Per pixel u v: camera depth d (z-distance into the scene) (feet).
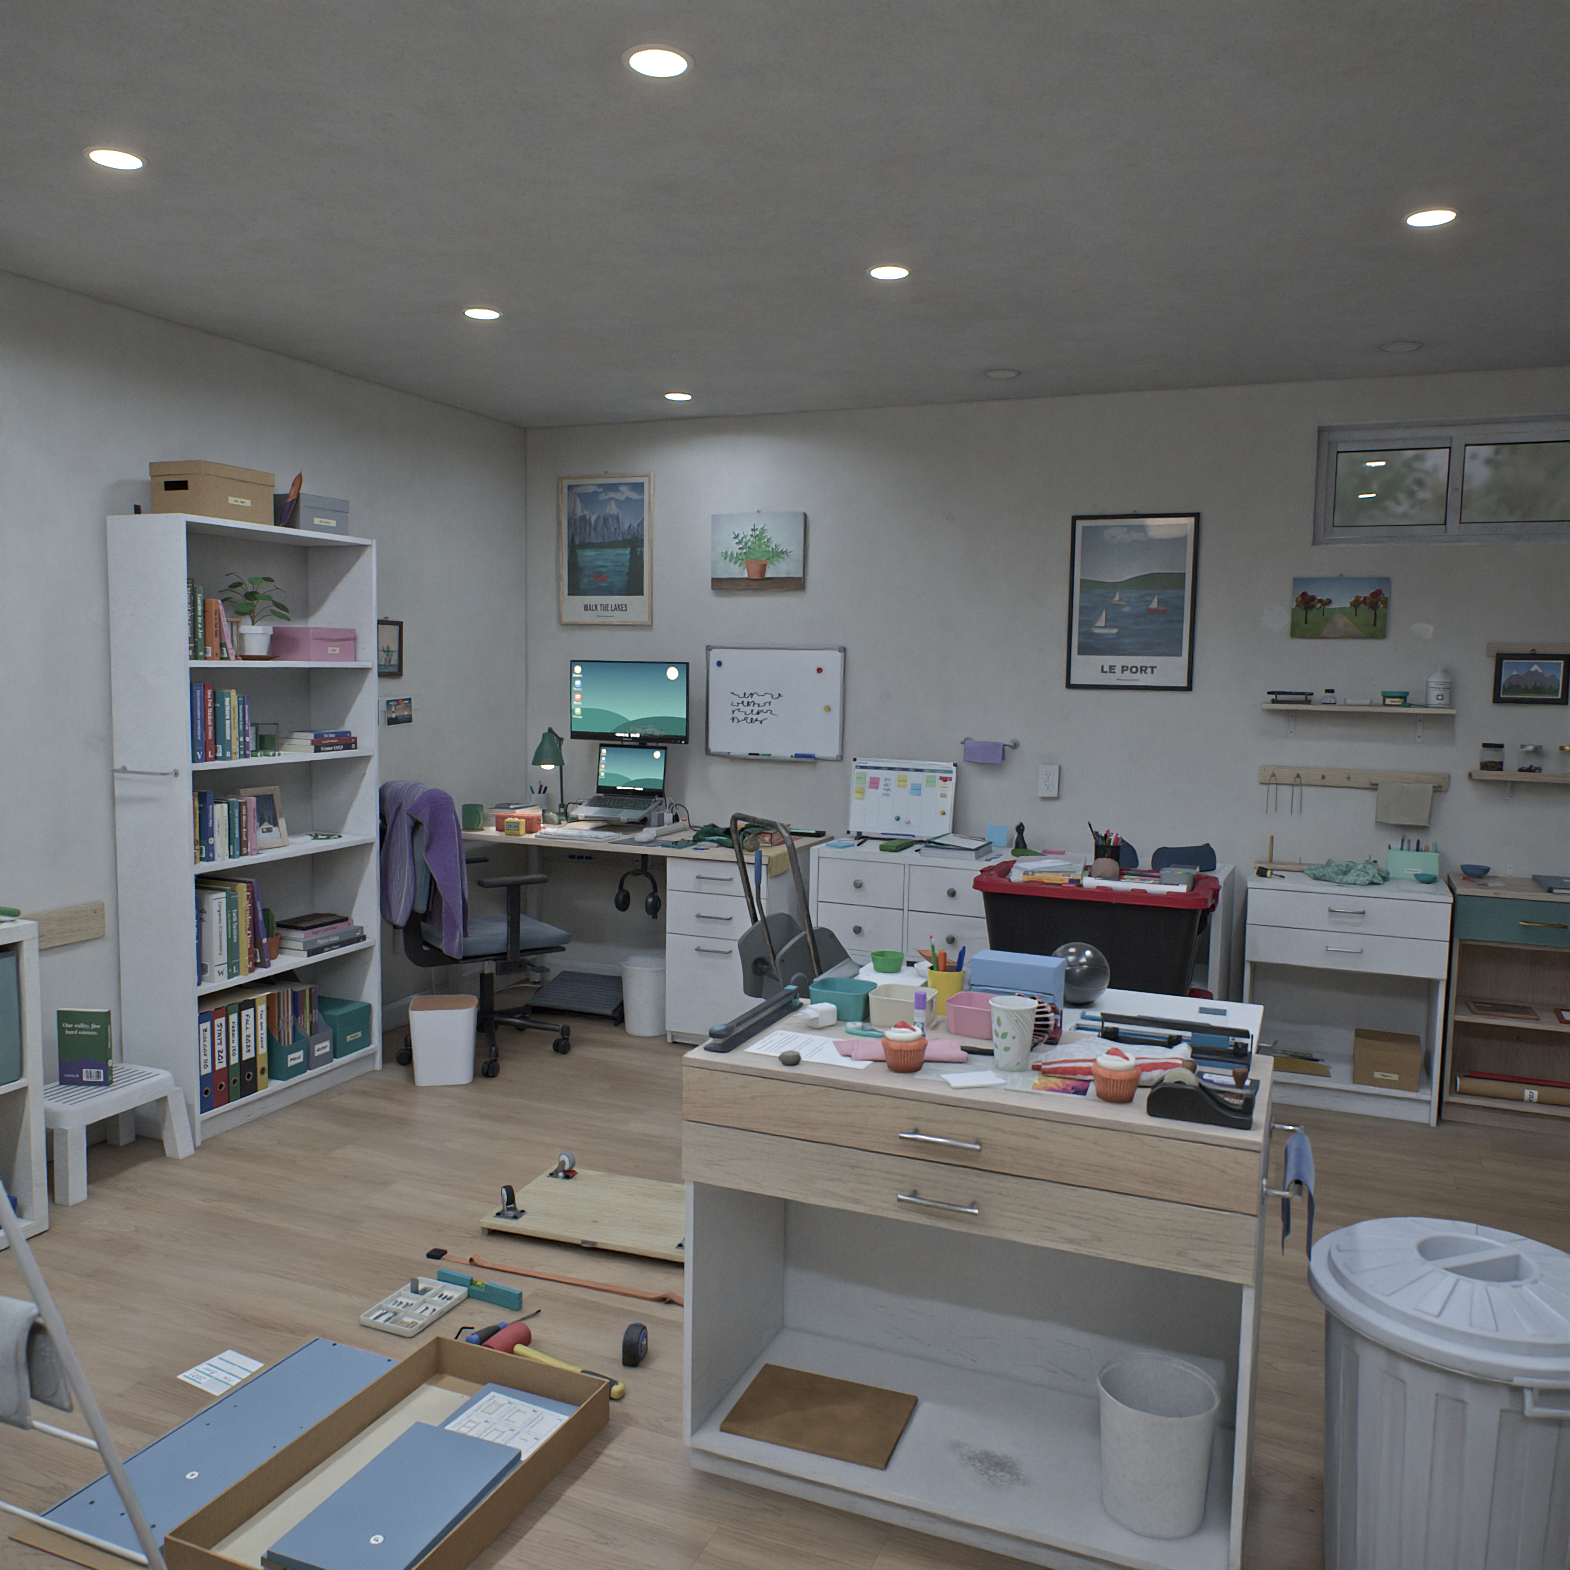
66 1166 10.961
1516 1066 14.146
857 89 7.303
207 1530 6.749
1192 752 15.240
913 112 7.595
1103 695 15.578
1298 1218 11.142
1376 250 9.935
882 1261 8.379
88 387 11.910
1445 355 13.183
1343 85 7.145
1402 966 13.375
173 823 12.076
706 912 15.404
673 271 10.795
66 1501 7.073
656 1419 8.030
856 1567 6.749
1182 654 15.168
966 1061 7.123
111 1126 12.278
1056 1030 7.622
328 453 14.779
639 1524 7.054
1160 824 15.444
